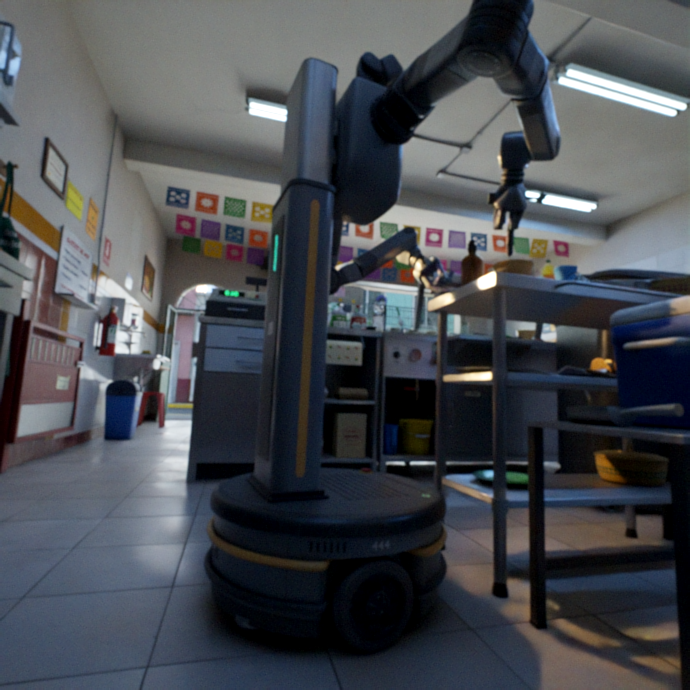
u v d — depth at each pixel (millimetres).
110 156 3807
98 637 841
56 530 1445
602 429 814
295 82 1164
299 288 1002
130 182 4539
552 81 3197
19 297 1336
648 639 923
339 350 2502
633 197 5025
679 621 655
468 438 2776
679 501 667
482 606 1037
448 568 1262
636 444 2021
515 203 1104
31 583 1055
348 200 1163
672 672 811
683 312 861
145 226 5370
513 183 1112
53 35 2601
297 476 957
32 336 2461
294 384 975
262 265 7110
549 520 1834
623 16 2464
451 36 780
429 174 4695
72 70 2907
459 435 2761
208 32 2940
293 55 3114
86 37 3020
